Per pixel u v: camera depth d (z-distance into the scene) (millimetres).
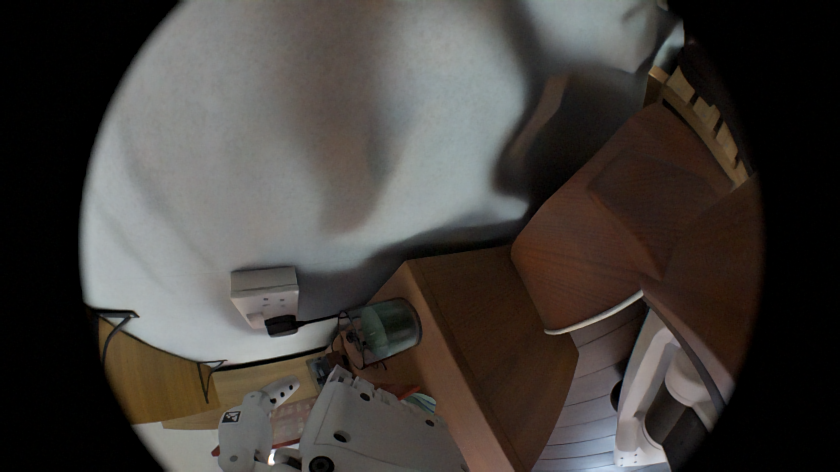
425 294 251
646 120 64
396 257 325
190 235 94
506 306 332
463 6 59
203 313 178
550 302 147
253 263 169
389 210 211
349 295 383
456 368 208
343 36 60
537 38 84
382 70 87
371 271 329
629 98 172
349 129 114
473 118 147
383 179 169
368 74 86
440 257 313
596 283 102
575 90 143
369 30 62
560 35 79
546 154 246
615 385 359
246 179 99
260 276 177
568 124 198
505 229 474
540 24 71
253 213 124
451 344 223
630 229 54
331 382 79
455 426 209
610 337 451
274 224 146
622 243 88
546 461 505
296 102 80
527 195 349
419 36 74
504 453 147
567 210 122
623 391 232
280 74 61
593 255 105
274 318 225
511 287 381
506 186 281
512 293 370
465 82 113
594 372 473
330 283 297
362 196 175
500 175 246
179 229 82
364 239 237
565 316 130
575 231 117
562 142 233
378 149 139
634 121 70
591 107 177
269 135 87
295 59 59
